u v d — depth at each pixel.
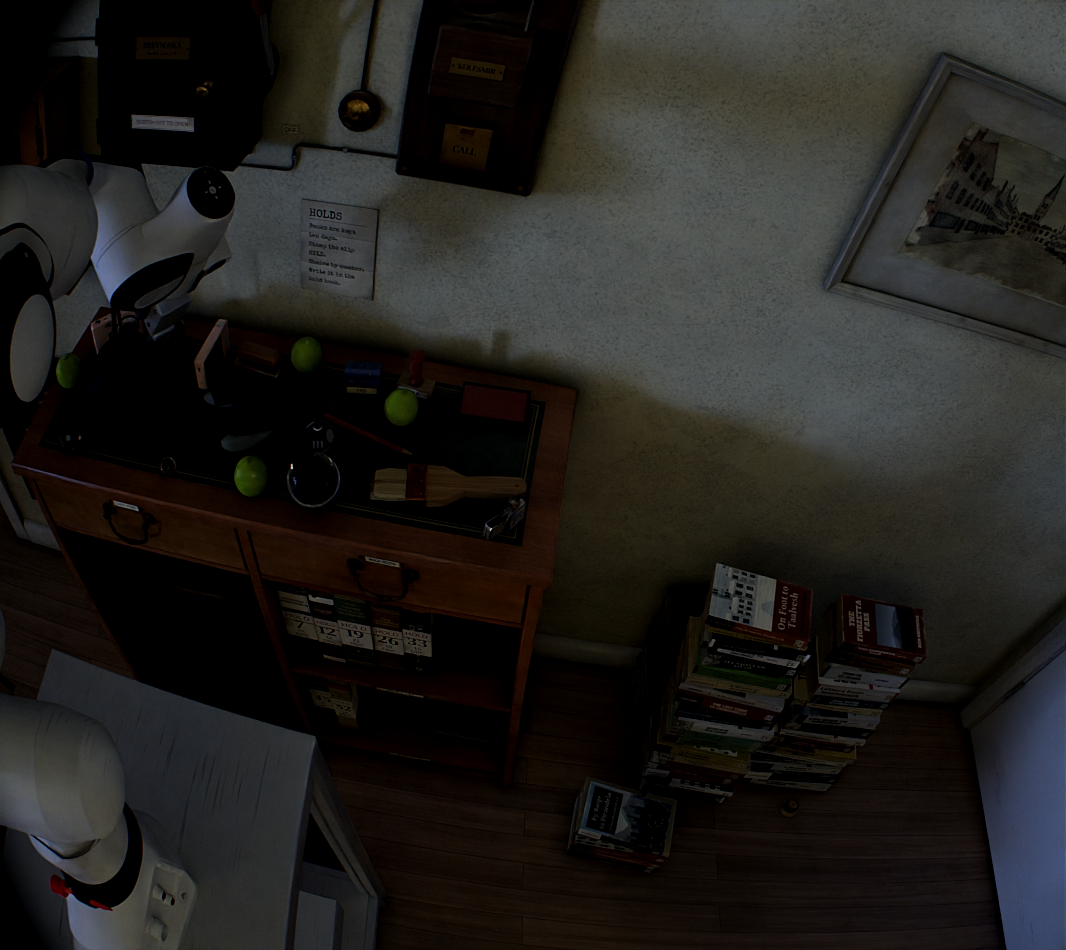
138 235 0.577
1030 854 1.958
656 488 1.562
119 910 0.497
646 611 1.887
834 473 1.580
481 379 1.244
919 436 1.524
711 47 0.925
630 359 1.312
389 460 1.087
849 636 1.627
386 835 1.540
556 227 1.102
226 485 0.940
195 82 0.701
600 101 0.961
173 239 0.611
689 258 1.177
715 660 1.497
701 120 1.005
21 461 0.765
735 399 1.407
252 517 0.936
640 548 1.701
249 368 1.036
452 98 0.859
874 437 1.515
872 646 1.634
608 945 1.608
